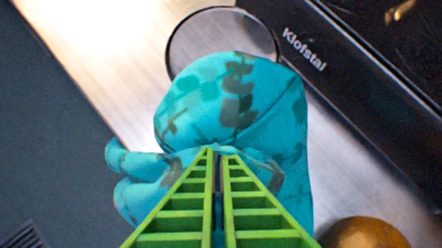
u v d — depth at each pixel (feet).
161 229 0.264
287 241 0.234
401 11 0.602
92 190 3.584
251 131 0.513
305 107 0.586
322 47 0.648
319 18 0.619
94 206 3.527
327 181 0.708
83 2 0.859
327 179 0.710
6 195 3.554
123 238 3.422
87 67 0.795
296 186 0.680
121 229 3.452
